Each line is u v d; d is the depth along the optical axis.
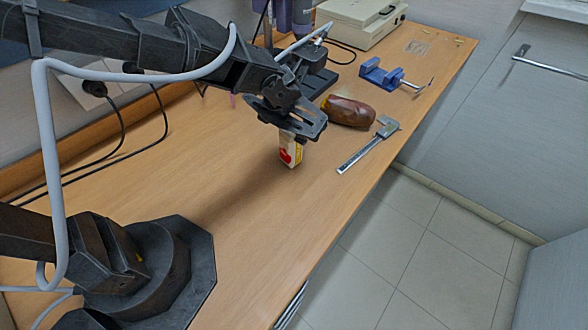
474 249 1.284
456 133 1.194
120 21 0.176
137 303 0.306
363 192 0.498
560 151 0.963
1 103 0.437
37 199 0.495
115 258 0.284
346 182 0.513
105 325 0.323
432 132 1.274
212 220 0.463
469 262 1.244
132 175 0.530
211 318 0.365
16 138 0.478
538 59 0.841
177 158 0.558
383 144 0.579
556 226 1.156
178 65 0.195
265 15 0.629
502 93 0.970
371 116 0.569
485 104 1.033
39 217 0.230
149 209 0.478
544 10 0.725
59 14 0.137
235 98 0.692
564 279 0.975
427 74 0.758
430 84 0.701
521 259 1.250
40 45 0.133
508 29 0.844
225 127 0.620
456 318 1.095
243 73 0.242
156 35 0.172
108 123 0.582
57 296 0.386
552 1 0.727
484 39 0.903
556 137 0.944
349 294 1.159
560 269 1.022
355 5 0.854
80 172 0.536
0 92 0.429
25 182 0.514
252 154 0.563
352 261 1.252
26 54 0.409
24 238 0.200
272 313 0.369
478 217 1.395
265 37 0.700
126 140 0.595
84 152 0.572
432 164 1.399
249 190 0.503
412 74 0.758
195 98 0.694
